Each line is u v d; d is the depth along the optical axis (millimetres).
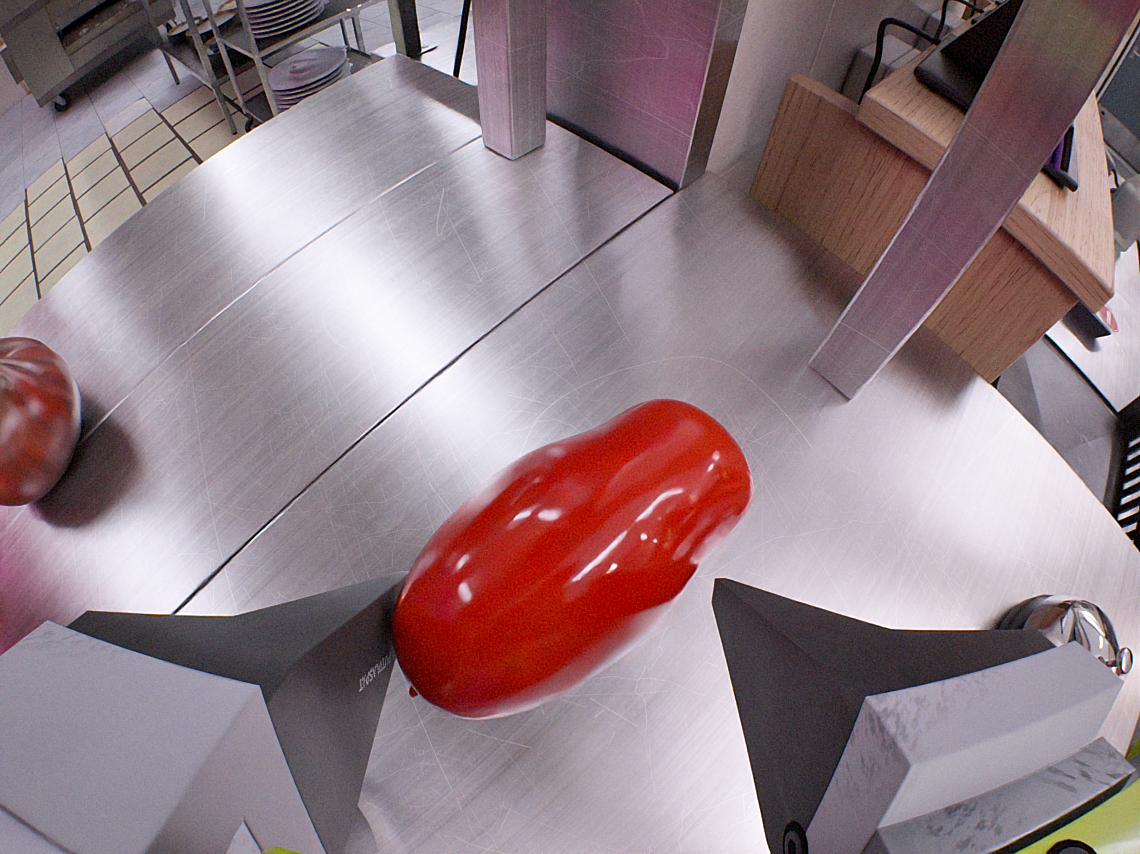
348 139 332
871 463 235
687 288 276
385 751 176
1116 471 419
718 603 105
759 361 258
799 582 210
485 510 89
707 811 169
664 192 310
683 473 92
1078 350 500
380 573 208
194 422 234
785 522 222
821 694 56
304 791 52
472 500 96
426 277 275
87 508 210
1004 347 280
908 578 210
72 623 51
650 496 88
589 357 255
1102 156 270
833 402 249
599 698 189
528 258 282
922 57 282
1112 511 393
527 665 79
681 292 275
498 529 85
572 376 251
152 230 297
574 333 261
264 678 51
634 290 274
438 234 289
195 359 250
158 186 1906
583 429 239
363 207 301
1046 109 98
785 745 64
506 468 100
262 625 66
